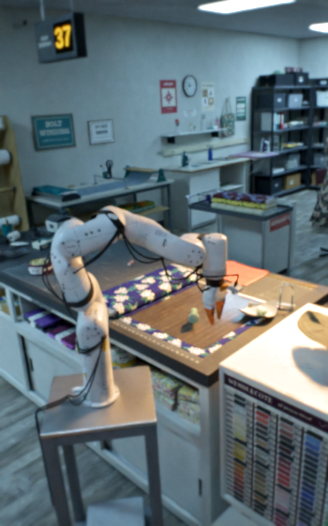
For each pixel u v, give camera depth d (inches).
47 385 105.35
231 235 181.97
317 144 344.97
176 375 66.88
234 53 287.91
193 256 51.11
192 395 68.52
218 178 266.43
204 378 61.54
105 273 98.87
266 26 272.09
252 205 148.70
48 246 119.56
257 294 85.09
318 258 207.66
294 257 210.25
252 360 61.75
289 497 59.48
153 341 69.99
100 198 198.43
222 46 278.40
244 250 179.41
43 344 96.66
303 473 56.36
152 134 251.39
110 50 220.52
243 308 79.50
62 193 184.68
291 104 321.51
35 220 209.75
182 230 261.86
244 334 70.97
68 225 50.08
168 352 66.79
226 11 217.26
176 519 81.21
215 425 65.83
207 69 272.90
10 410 112.62
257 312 75.91
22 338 117.79
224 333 71.32
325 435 52.27
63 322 102.21
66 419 55.42
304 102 342.56
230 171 292.71
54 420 55.33
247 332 71.53
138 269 100.40
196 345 68.18
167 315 78.07
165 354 66.30
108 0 183.47
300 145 342.38
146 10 208.46
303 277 186.81
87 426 54.06
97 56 215.94
